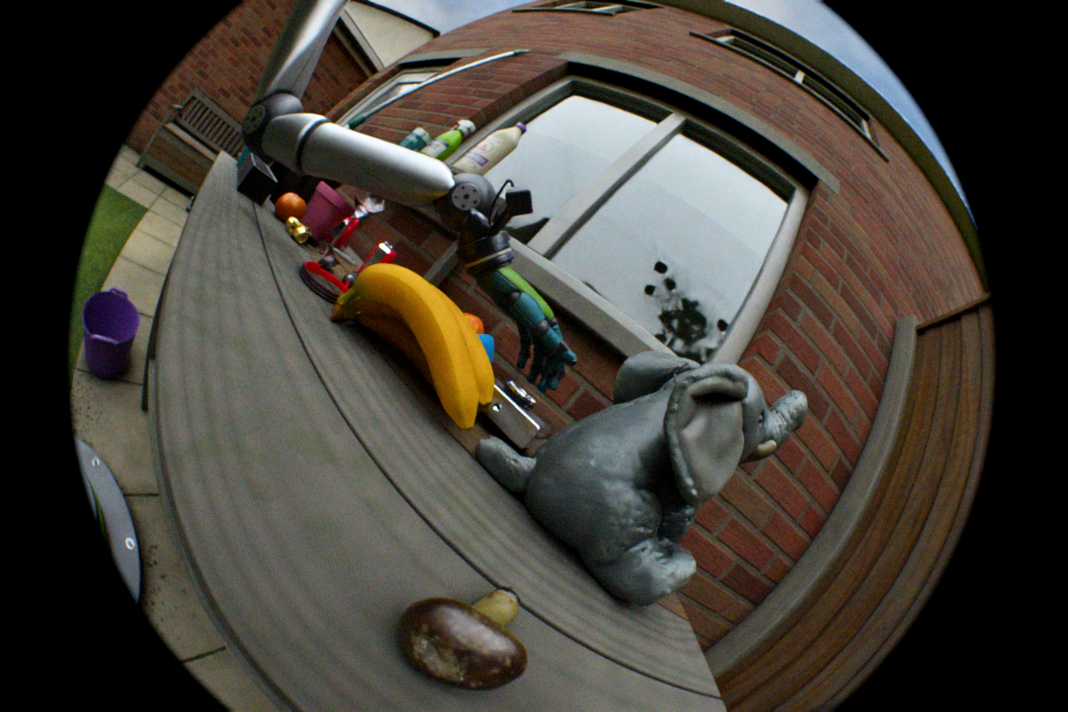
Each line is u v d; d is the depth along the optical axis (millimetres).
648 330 2021
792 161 560
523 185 1768
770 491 446
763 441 201
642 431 195
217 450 53
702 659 108
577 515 170
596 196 729
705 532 465
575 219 727
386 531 96
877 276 423
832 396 439
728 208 755
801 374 472
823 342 465
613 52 788
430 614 53
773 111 585
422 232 723
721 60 686
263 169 264
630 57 761
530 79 810
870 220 439
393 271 214
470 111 817
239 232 167
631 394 271
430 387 308
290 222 310
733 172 771
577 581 154
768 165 638
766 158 643
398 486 130
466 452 232
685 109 732
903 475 203
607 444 191
